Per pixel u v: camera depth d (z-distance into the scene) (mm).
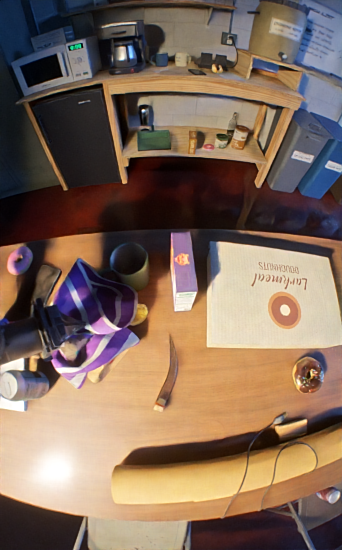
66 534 790
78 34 601
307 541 408
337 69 682
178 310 476
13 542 697
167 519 338
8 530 733
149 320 481
